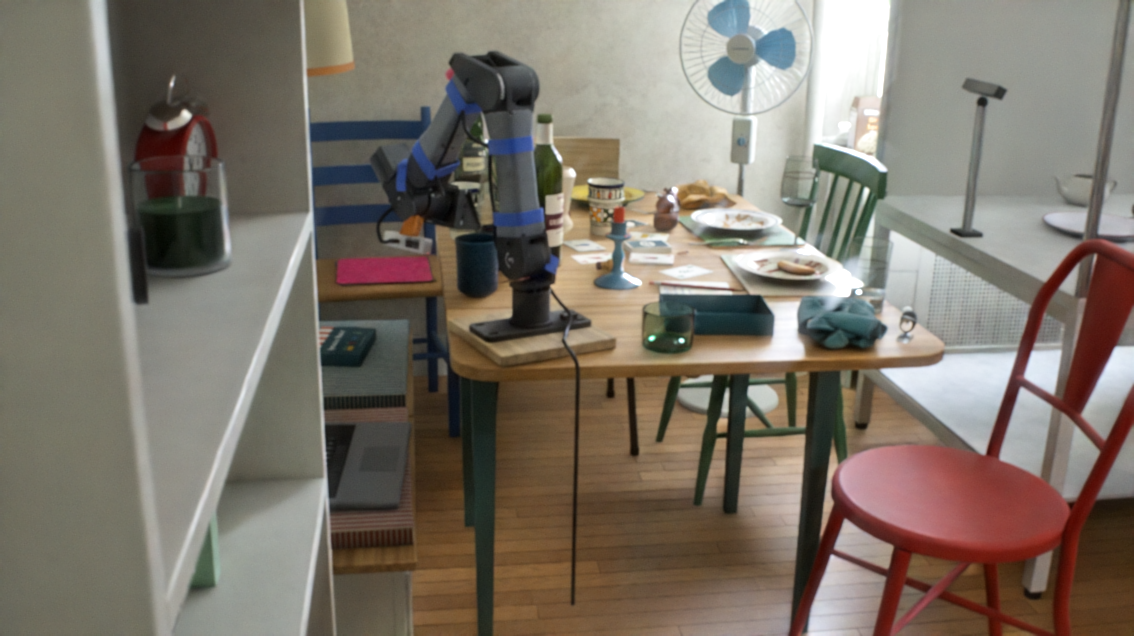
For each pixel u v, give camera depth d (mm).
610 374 1682
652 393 3608
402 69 3414
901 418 3442
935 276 3615
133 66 1107
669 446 3215
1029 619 2374
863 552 2646
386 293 3076
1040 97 3170
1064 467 2352
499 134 1697
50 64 372
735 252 2343
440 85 3444
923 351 1763
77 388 407
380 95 3429
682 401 3508
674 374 1696
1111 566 2591
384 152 1921
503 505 2847
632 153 3593
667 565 2577
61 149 381
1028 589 2448
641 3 3451
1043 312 2046
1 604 429
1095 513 2849
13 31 367
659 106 3558
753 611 2396
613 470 3056
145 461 432
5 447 410
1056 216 2889
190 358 740
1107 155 2134
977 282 3643
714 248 2369
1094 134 3234
